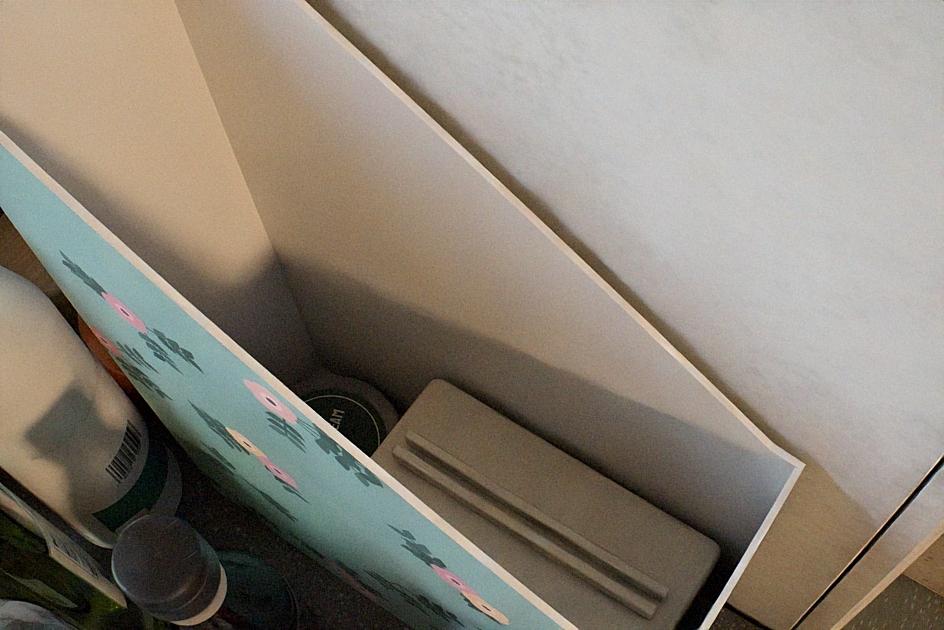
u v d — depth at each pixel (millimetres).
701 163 253
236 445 379
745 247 269
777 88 218
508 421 434
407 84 307
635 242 299
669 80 237
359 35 302
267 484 407
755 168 242
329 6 299
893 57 191
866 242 238
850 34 194
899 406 280
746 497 369
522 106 281
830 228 242
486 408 438
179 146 374
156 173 370
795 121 222
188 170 386
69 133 323
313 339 534
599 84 254
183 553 344
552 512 413
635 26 230
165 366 344
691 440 360
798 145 227
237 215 428
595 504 414
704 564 399
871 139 212
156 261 395
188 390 352
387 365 494
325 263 438
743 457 346
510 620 329
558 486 418
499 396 437
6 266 534
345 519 361
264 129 371
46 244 313
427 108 311
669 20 222
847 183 227
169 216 389
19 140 305
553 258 318
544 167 298
